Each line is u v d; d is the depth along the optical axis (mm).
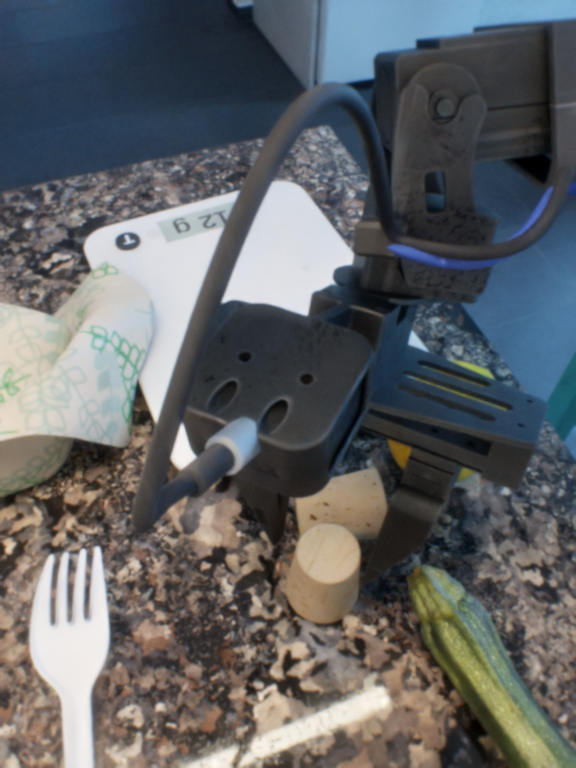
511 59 208
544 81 212
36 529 353
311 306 238
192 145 2117
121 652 315
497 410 255
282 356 192
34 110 2230
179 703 302
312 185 537
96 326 363
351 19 2110
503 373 423
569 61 205
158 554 346
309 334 197
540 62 209
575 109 210
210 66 2426
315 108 130
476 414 254
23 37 2548
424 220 226
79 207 515
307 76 2290
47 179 1998
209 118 2214
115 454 382
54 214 510
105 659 313
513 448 246
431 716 301
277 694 306
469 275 235
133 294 403
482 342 439
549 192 219
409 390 263
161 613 327
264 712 301
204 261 454
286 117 127
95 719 297
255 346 195
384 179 187
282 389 184
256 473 188
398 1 2120
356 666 314
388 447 388
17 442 333
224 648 318
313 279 446
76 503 362
